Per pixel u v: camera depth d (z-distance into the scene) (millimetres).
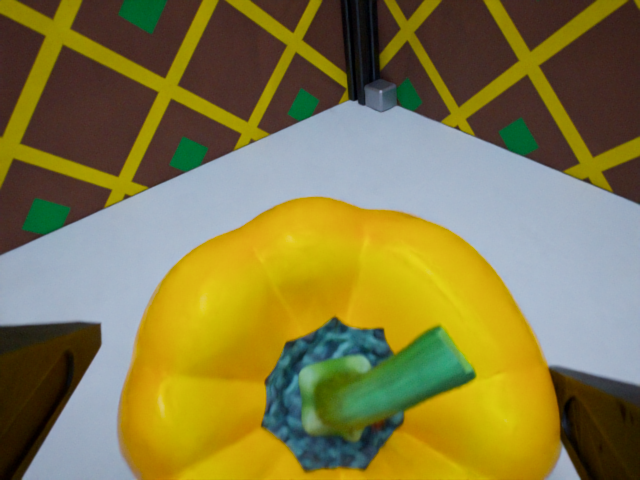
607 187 301
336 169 352
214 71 350
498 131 347
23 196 312
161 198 348
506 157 340
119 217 336
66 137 311
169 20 316
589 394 86
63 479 200
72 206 333
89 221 337
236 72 360
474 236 284
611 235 272
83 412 223
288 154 375
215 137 373
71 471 203
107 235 322
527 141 331
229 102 367
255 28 353
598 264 257
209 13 329
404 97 406
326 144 380
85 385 235
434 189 321
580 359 216
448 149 356
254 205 330
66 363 88
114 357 245
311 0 369
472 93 349
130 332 257
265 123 394
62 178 321
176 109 346
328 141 383
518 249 272
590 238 272
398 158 354
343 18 390
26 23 272
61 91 298
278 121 400
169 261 296
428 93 383
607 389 84
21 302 283
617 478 78
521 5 292
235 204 333
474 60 335
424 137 372
